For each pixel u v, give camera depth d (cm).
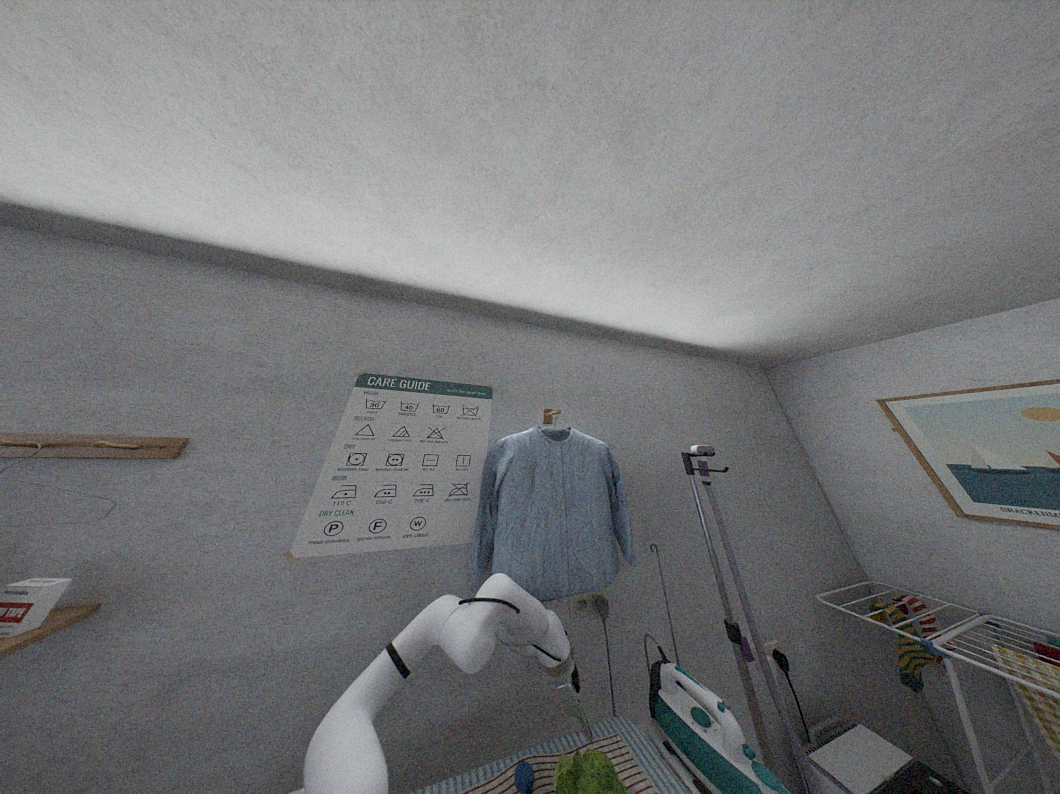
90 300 70.9
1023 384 96.0
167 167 55.8
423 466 80.1
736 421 141.3
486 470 80.7
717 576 83.9
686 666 80.0
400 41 37.8
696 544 99.8
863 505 126.9
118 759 44.4
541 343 119.0
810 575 111.5
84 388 63.0
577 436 92.9
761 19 35.2
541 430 92.7
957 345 110.9
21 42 38.7
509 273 87.0
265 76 41.7
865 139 48.2
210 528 59.7
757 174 54.6
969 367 107.5
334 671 56.5
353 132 48.9
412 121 47.0
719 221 65.9
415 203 62.8
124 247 79.1
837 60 38.7
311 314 89.5
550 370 113.8
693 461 118.1
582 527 78.9
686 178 55.8
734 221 65.8
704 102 43.6
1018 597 91.3
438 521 75.0
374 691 39.9
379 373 88.3
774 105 43.8
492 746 59.4
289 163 54.5
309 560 62.8
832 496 137.0
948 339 113.2
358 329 92.8
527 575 67.8
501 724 61.4
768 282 88.7
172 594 53.9
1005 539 95.0
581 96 43.2
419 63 39.9
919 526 111.7
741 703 80.5
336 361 85.4
